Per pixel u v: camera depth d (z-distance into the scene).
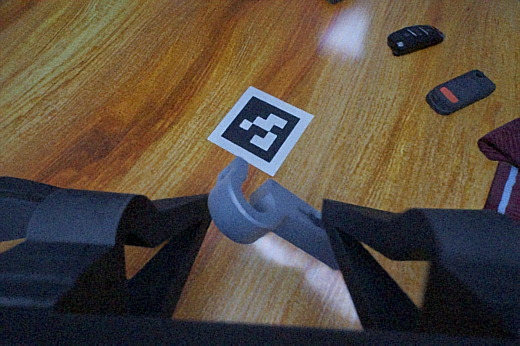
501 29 0.379
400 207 0.289
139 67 0.401
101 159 0.341
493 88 0.324
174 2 0.456
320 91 0.358
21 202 0.090
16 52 0.435
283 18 0.420
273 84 0.369
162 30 0.430
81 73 0.405
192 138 0.343
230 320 0.257
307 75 0.371
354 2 0.423
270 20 0.421
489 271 0.054
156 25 0.436
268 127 0.341
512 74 0.347
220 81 0.378
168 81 0.385
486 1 0.403
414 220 0.065
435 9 0.404
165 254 0.101
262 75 0.377
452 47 0.372
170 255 0.100
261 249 0.282
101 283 0.053
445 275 0.055
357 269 0.097
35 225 0.058
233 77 0.379
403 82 0.354
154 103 0.371
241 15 0.430
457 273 0.052
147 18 0.444
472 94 0.322
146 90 0.381
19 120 0.377
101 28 0.443
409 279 0.260
